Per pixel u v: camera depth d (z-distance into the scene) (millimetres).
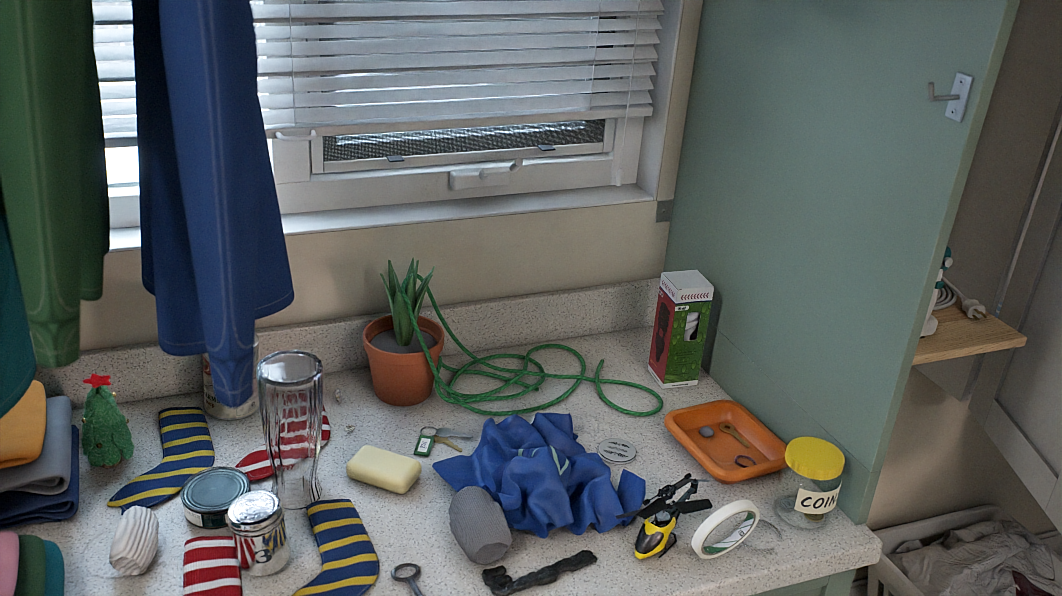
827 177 1344
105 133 1378
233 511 1191
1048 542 2686
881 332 1282
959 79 1113
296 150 1521
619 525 1344
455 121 1537
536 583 1232
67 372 1459
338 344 1602
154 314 1485
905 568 2293
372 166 1579
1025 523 2626
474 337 1693
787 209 1434
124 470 1379
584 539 1316
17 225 807
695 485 1356
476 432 1506
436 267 1623
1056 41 1728
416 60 1484
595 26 1560
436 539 1297
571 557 1272
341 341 1602
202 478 1324
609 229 1714
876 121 1246
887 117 1227
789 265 1446
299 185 1548
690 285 1572
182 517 1304
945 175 1152
